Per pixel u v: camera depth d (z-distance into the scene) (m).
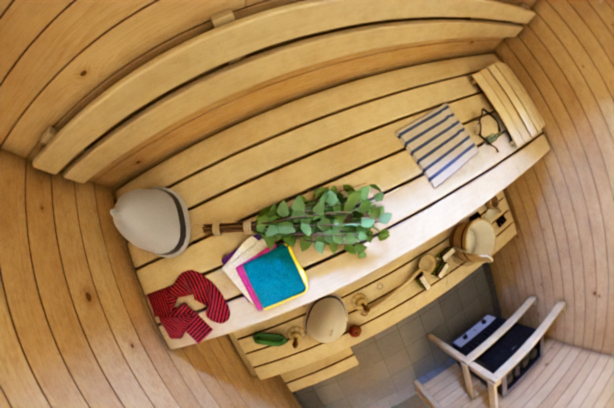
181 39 0.332
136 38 0.273
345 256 0.634
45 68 0.184
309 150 0.680
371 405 1.428
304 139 0.685
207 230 0.592
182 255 0.631
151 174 0.669
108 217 0.589
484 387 0.936
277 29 0.371
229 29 0.327
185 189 0.661
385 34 0.483
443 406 1.007
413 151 0.677
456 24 0.484
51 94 0.235
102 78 0.299
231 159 0.675
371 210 0.626
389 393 1.446
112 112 0.350
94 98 0.324
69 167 0.400
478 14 0.437
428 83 0.739
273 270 0.602
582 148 0.509
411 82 0.726
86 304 0.369
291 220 0.604
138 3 0.213
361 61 0.644
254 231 0.593
